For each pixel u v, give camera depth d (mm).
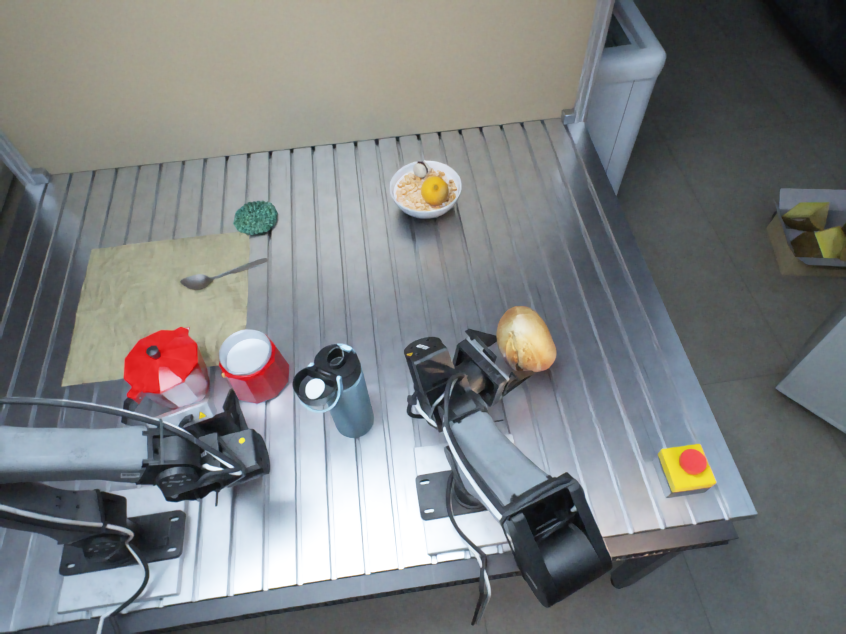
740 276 2221
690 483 946
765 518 1738
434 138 1499
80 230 1369
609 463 1034
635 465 1019
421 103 1434
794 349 2044
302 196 1399
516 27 1305
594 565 635
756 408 1928
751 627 1586
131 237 1342
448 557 945
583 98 1453
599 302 1208
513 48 1346
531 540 621
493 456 720
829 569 1660
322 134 1469
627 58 1579
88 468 674
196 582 947
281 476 1026
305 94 1370
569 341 1173
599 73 1581
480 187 1399
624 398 1089
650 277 1239
